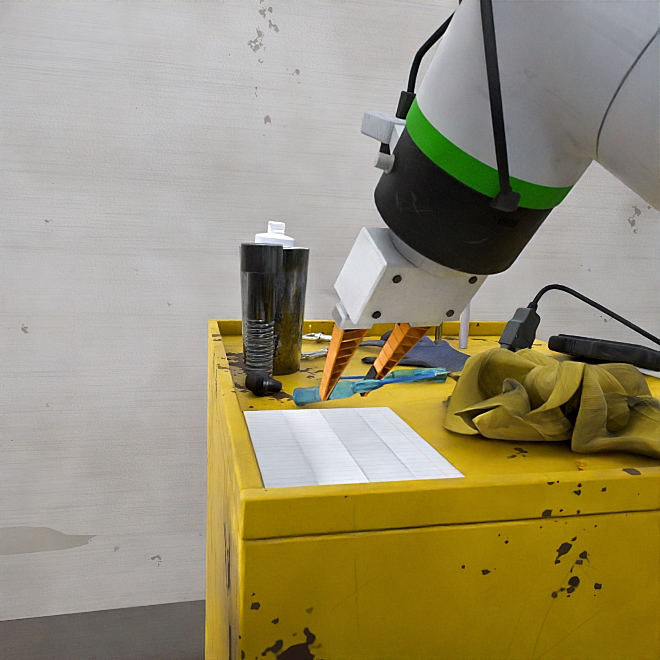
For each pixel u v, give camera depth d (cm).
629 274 147.1
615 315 72.0
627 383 51.8
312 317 131.1
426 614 32.2
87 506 126.8
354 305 40.3
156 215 120.6
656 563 35.2
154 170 119.2
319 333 83.0
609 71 24.5
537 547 33.2
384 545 31.0
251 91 120.9
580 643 34.9
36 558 126.2
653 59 23.1
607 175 141.5
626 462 42.1
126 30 114.2
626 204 143.8
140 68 115.8
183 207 121.5
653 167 24.6
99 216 118.3
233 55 119.1
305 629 30.8
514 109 28.9
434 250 34.8
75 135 115.1
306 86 123.1
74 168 116.0
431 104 31.8
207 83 118.8
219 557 50.1
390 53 125.8
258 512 29.2
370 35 124.3
